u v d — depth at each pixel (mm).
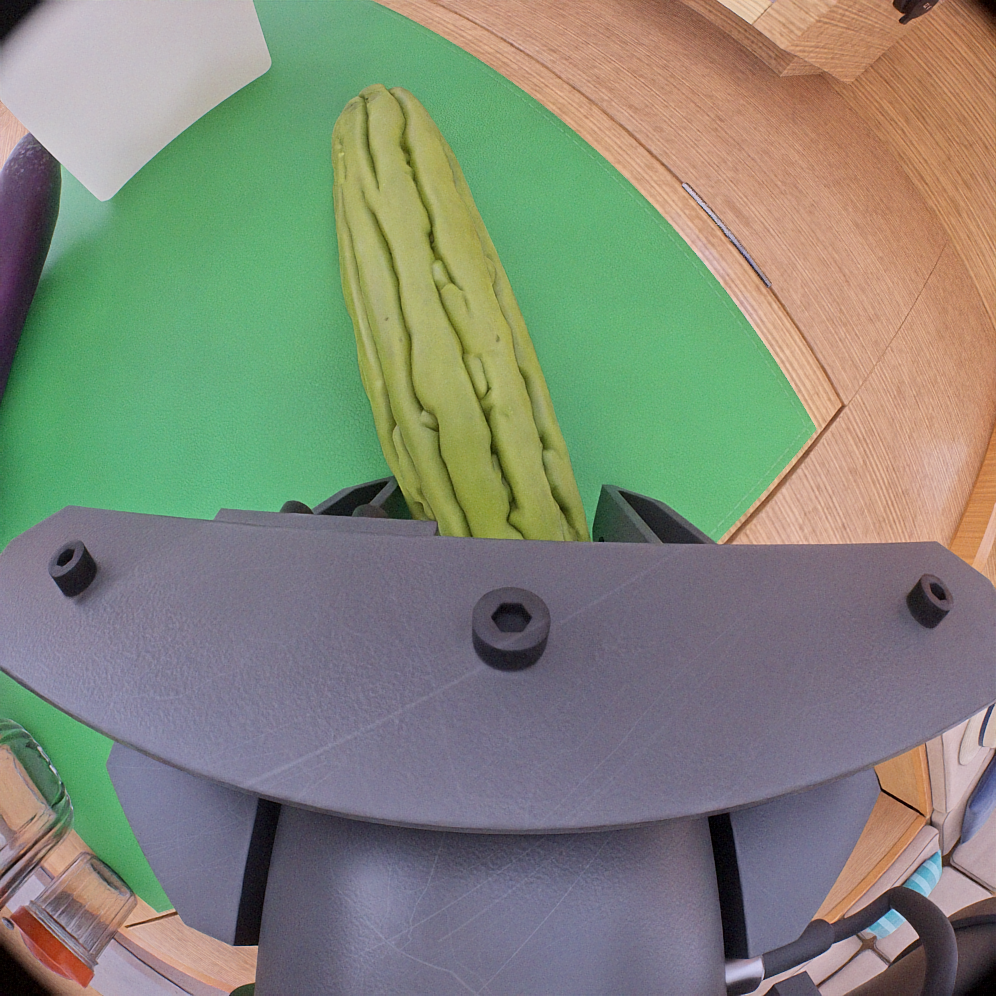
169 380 104
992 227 124
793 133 143
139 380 102
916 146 138
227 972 95
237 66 93
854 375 139
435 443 81
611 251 122
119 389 101
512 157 119
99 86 51
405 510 101
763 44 133
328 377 111
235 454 107
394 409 81
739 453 126
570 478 89
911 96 109
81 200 95
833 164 146
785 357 134
